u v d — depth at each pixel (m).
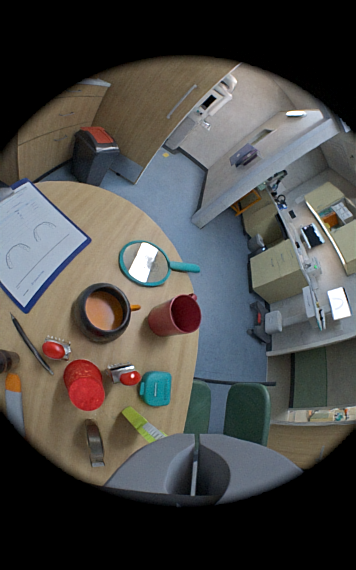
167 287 0.430
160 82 0.608
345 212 1.450
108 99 0.705
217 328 1.587
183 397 0.334
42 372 0.176
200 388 0.654
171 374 0.342
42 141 0.510
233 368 1.531
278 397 1.966
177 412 0.306
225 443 0.052
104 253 0.345
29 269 0.214
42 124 0.398
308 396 1.947
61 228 0.283
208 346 1.427
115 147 0.920
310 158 2.142
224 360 1.491
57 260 0.261
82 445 0.152
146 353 0.327
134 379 0.196
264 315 2.078
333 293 1.401
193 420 0.558
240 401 0.544
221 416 1.193
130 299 0.351
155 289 0.404
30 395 0.141
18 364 0.150
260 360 1.917
